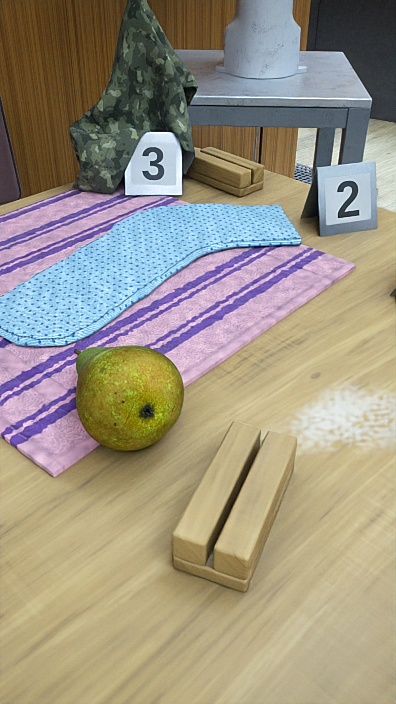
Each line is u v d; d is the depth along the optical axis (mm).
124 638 300
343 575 327
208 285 556
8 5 1289
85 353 429
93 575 327
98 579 325
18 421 415
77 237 631
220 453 358
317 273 573
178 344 484
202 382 454
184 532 314
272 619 308
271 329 508
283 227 632
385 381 455
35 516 357
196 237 613
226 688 281
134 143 689
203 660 291
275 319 512
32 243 620
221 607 313
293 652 294
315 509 362
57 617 308
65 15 1380
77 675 286
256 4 1211
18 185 1350
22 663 290
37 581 324
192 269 579
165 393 367
